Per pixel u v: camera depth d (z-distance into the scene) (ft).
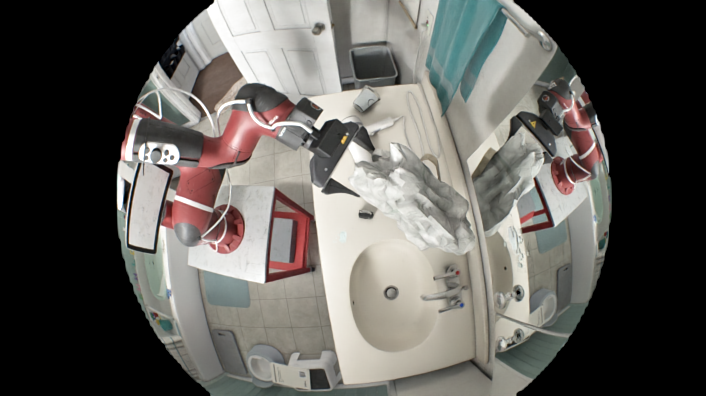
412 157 1.445
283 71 4.687
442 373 2.407
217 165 1.423
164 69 4.425
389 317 2.925
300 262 4.649
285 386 4.342
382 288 3.030
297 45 3.809
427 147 2.977
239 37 3.531
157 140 0.979
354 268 2.795
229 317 5.004
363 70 5.424
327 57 4.074
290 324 4.990
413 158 1.449
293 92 5.499
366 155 2.746
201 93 6.793
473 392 1.662
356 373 2.329
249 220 2.865
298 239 4.761
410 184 1.410
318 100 3.193
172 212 1.660
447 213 1.614
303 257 4.672
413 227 1.617
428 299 2.238
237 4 2.499
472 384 1.861
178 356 2.689
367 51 4.804
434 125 3.035
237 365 4.540
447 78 1.850
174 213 1.633
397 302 2.978
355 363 2.366
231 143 1.399
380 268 3.086
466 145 2.390
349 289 2.624
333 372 4.291
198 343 4.021
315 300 5.133
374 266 3.088
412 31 3.084
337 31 4.525
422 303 2.918
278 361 4.492
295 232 4.711
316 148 1.315
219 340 4.716
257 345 4.757
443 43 1.661
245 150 1.480
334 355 4.727
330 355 4.623
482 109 1.884
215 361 4.342
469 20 1.136
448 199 1.616
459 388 1.878
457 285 2.336
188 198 1.662
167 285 3.807
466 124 2.281
